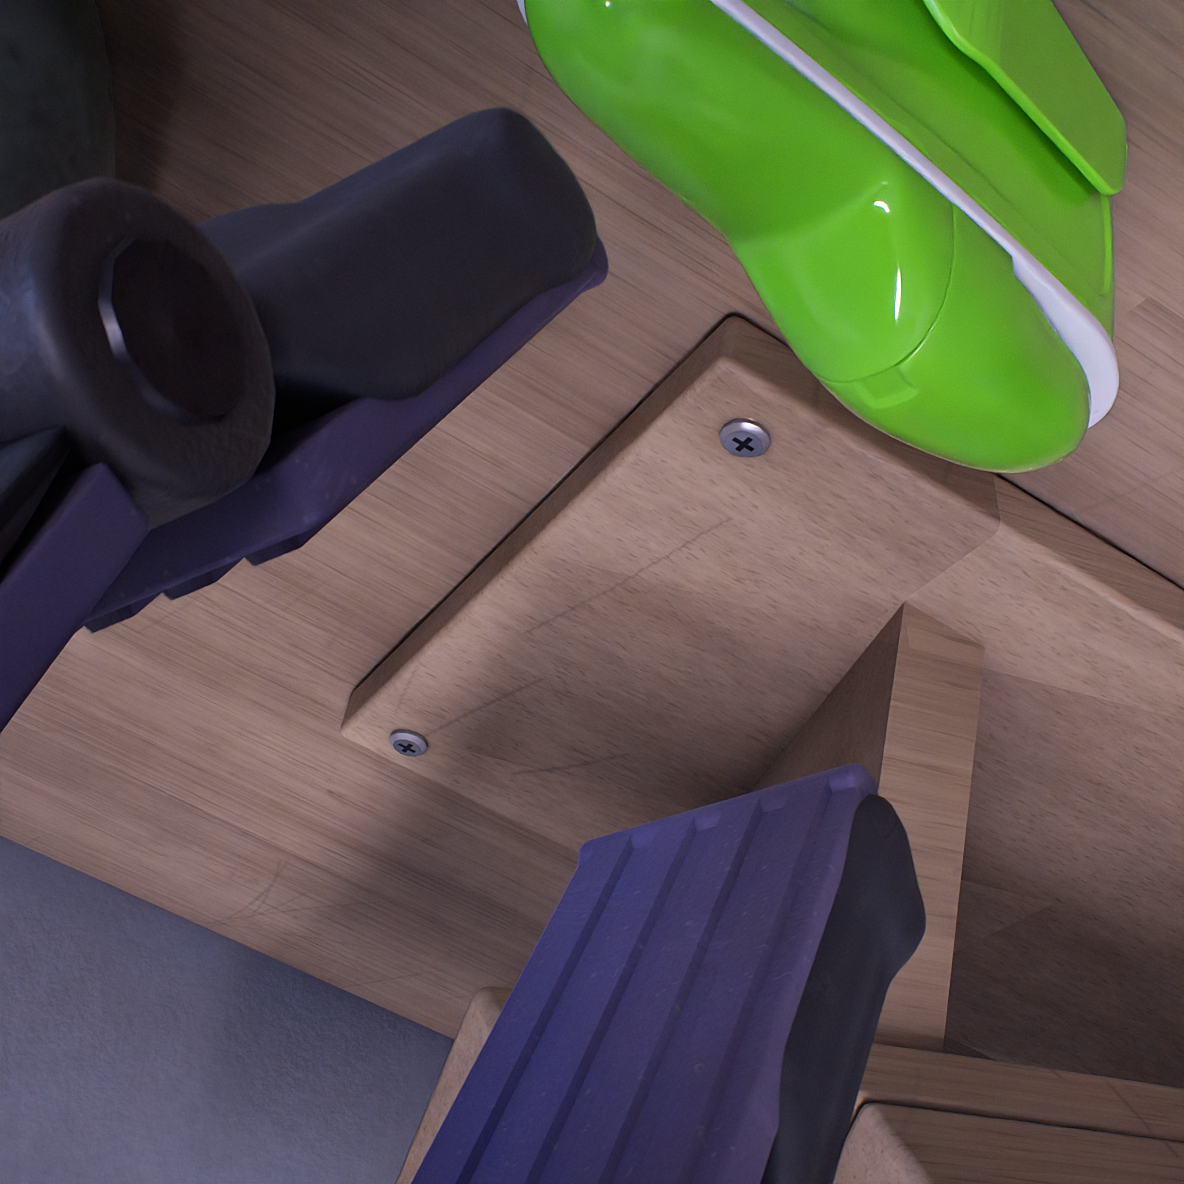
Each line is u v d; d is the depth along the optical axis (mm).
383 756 400
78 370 80
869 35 219
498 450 337
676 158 199
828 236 212
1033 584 317
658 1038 121
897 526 313
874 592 327
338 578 375
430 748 394
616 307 305
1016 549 312
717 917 131
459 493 348
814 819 136
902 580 323
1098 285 246
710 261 293
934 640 327
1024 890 390
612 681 363
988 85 232
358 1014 539
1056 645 328
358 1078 531
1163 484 311
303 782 439
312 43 276
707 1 188
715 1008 120
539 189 121
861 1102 261
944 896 303
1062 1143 270
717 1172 107
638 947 133
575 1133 117
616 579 339
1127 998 416
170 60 284
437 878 461
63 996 499
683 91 190
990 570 317
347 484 96
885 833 137
